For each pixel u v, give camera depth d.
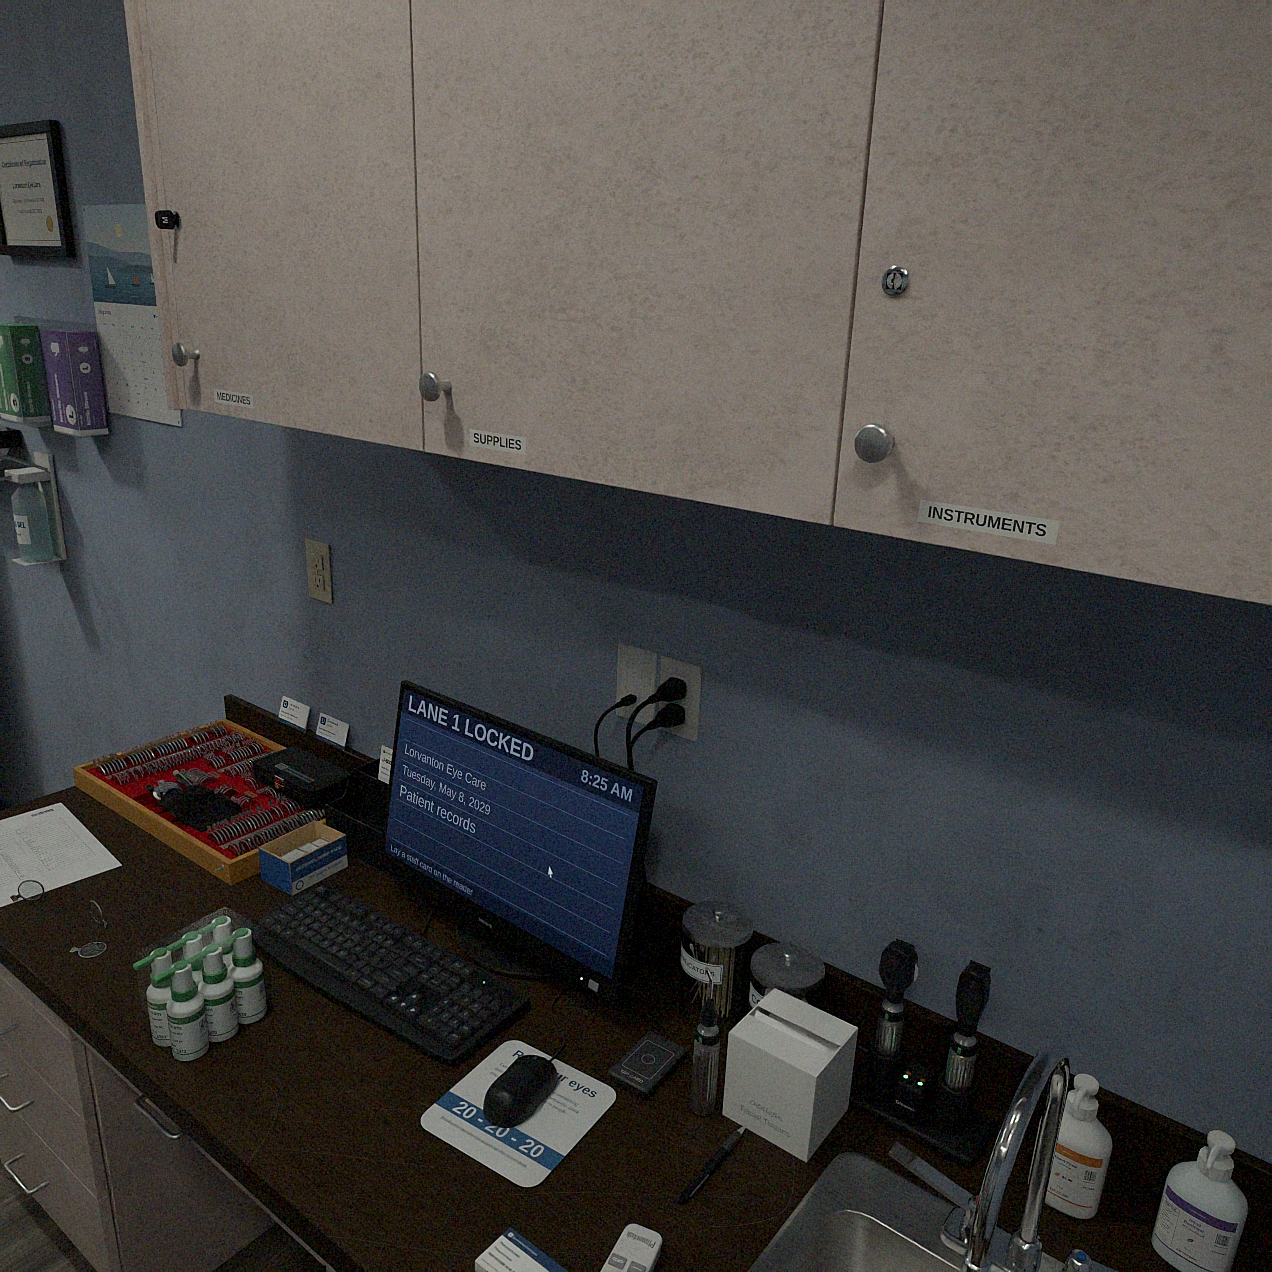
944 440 0.810
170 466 2.172
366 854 1.771
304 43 1.149
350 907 1.608
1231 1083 1.118
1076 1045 1.219
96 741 2.728
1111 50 0.681
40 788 3.051
